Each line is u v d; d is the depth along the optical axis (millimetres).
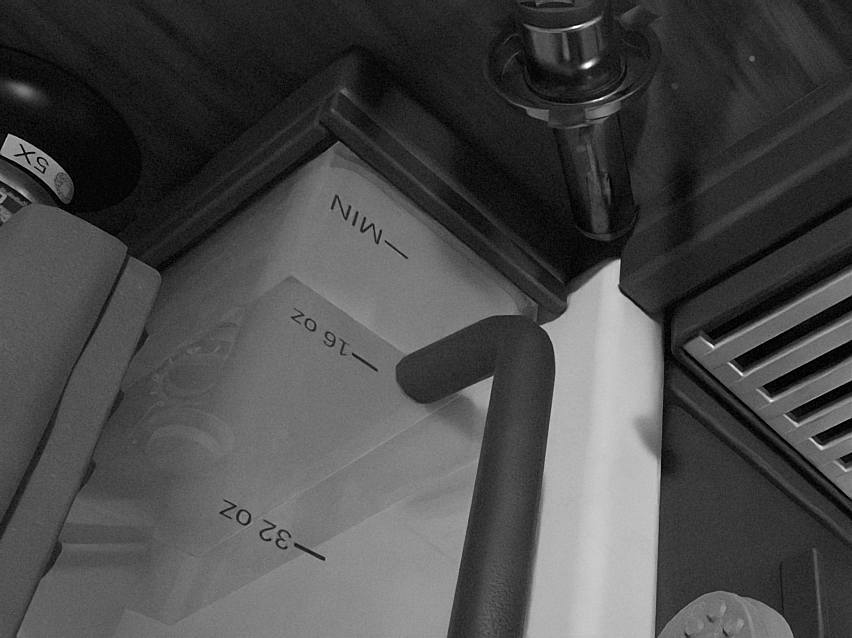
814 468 345
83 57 283
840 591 340
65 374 80
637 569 249
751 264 291
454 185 281
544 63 252
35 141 278
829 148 266
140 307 91
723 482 305
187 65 285
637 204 322
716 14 278
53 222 90
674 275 292
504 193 298
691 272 291
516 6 246
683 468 290
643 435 275
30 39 279
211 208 272
